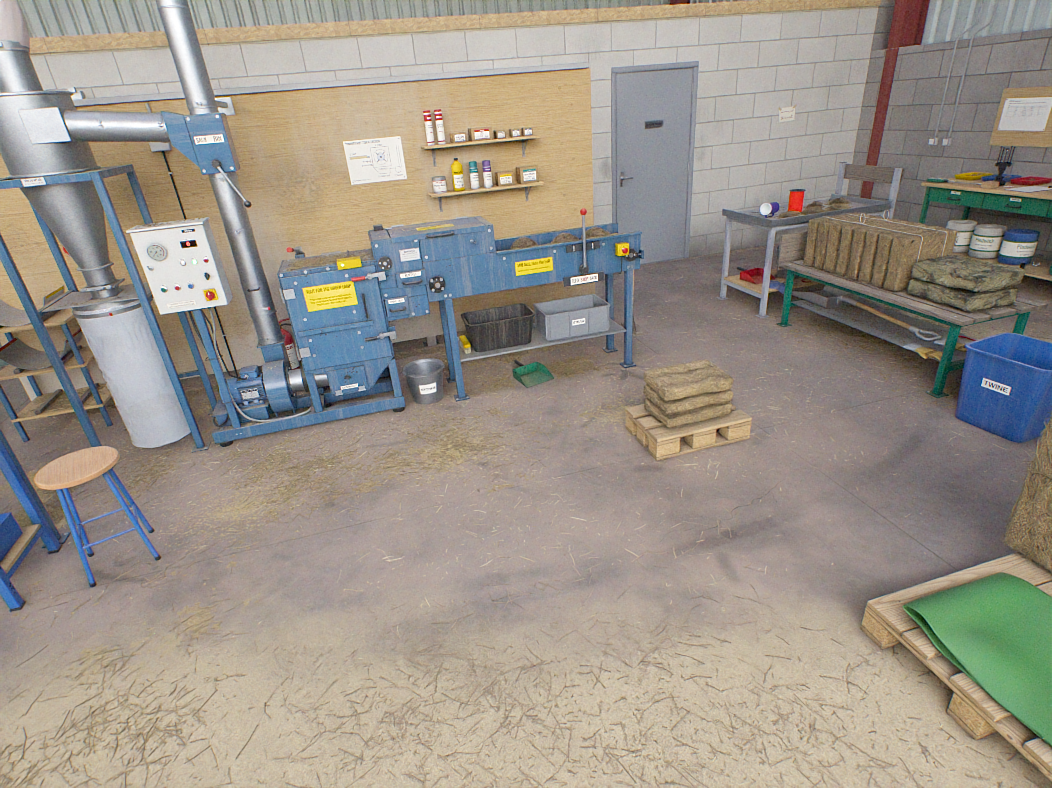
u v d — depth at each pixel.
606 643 2.180
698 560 2.527
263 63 5.122
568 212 4.925
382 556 2.710
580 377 4.289
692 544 2.619
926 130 6.221
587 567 2.542
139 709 2.083
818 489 2.899
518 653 2.169
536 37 5.642
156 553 2.803
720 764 1.756
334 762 1.855
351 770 1.828
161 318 4.383
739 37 6.186
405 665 2.161
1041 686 1.729
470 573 2.565
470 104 4.365
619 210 6.620
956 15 6.019
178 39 3.051
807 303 4.735
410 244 3.571
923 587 2.118
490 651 2.187
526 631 2.259
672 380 3.246
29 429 4.228
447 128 4.389
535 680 2.062
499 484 3.153
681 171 6.634
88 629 2.447
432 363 4.194
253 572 2.681
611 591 2.408
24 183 2.941
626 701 1.963
